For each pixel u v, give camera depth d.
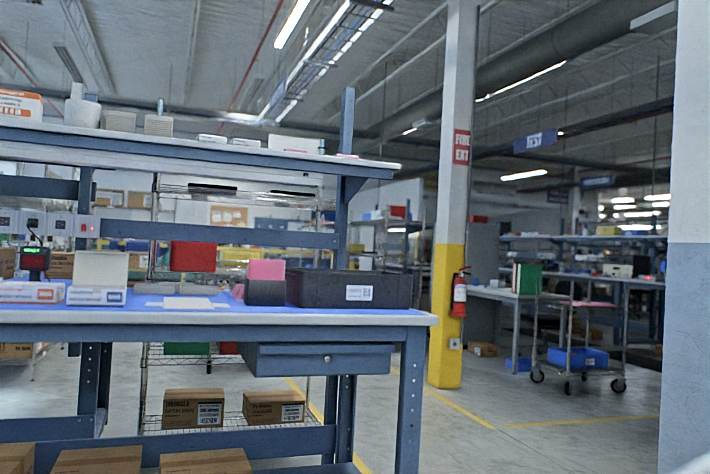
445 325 4.410
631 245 12.331
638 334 8.542
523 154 11.449
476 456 2.976
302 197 2.777
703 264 2.207
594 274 7.461
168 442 2.219
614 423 3.732
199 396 2.754
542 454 3.063
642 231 7.343
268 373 1.694
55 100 10.908
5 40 9.852
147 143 1.902
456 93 4.444
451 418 3.637
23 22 9.032
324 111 13.182
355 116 14.173
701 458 2.166
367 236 9.384
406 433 1.814
